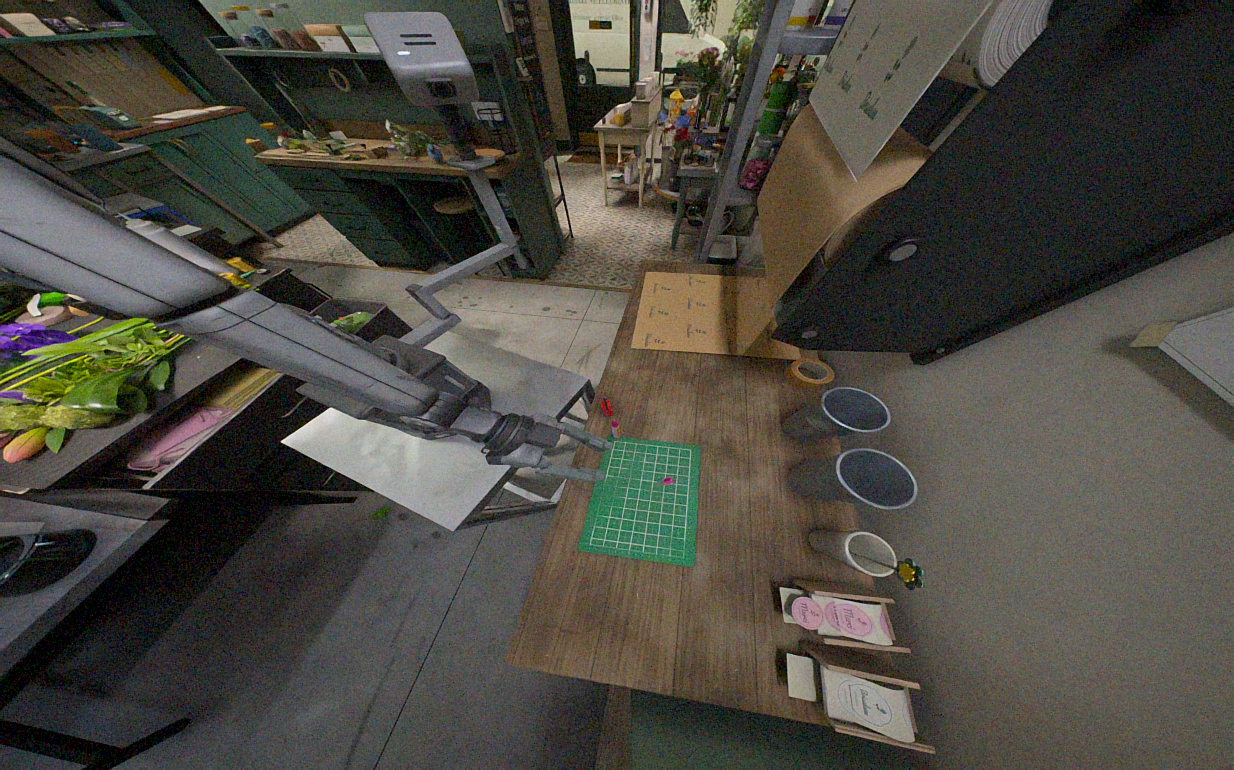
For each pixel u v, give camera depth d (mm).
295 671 990
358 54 1388
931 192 250
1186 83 176
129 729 909
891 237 294
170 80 2208
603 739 832
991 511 362
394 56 292
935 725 373
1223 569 217
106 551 687
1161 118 191
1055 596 296
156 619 1069
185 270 126
